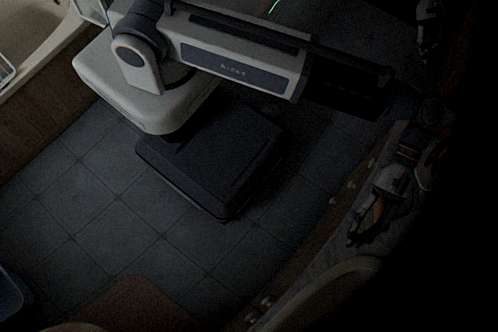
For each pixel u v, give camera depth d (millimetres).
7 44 2276
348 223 545
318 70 485
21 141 1804
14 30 2268
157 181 1607
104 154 1804
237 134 1374
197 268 1235
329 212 993
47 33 2287
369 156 919
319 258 524
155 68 646
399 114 395
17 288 1208
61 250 1501
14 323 1253
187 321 1052
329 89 469
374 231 362
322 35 1758
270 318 471
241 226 1298
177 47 626
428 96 365
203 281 1179
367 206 386
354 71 458
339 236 535
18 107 1693
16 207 1736
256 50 537
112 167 1739
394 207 353
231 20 553
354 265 454
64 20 1754
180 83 719
